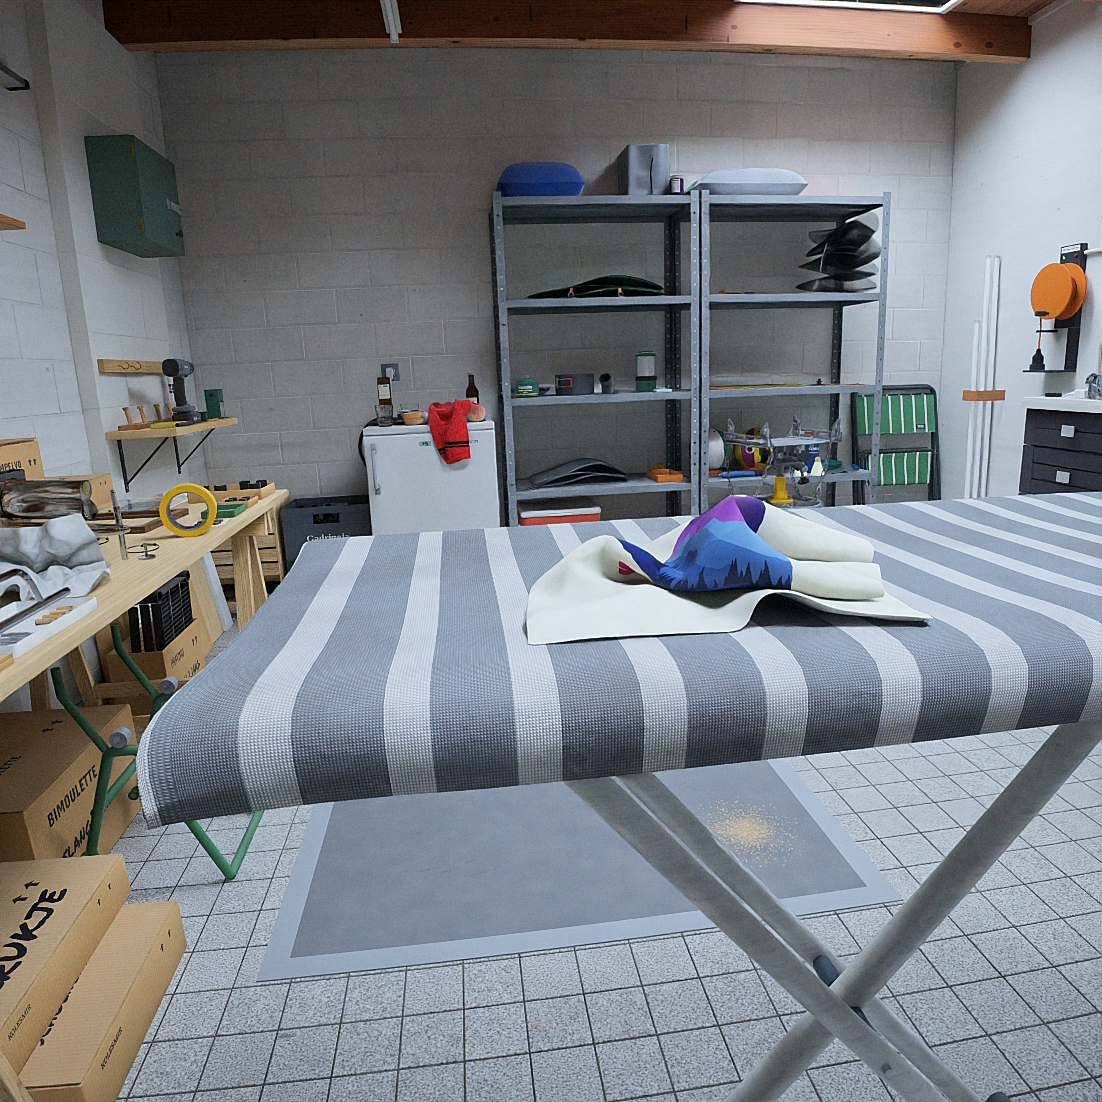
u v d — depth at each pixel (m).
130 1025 1.147
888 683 0.359
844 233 3.477
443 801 1.869
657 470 3.706
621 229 3.590
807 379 3.880
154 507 1.935
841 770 1.938
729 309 3.733
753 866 1.573
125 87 2.718
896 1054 0.603
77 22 2.351
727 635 0.398
